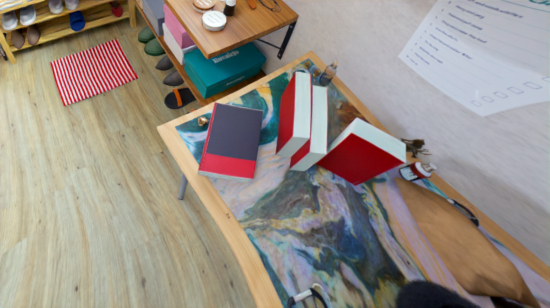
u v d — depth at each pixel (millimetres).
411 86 627
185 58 1216
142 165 1258
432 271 476
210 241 968
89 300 830
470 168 564
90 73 1675
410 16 601
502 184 536
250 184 585
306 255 462
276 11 1022
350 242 482
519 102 473
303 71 881
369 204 535
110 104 1529
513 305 455
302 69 883
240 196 559
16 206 1000
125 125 1435
